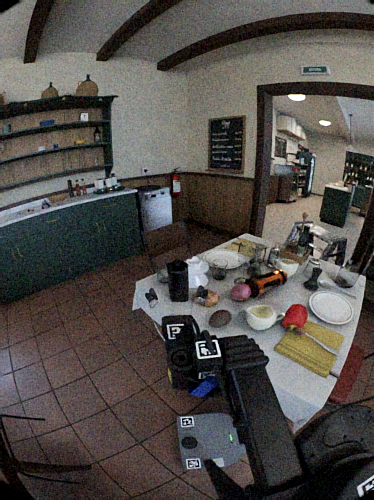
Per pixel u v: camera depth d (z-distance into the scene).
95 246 1.989
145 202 2.271
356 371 0.537
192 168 2.976
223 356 0.238
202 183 2.953
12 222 1.245
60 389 0.787
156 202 2.381
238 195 2.566
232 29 0.906
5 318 1.228
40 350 1.033
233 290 0.669
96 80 1.459
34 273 1.566
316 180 7.091
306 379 0.369
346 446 0.068
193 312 0.640
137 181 2.548
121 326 1.388
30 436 0.374
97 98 1.385
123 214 2.087
